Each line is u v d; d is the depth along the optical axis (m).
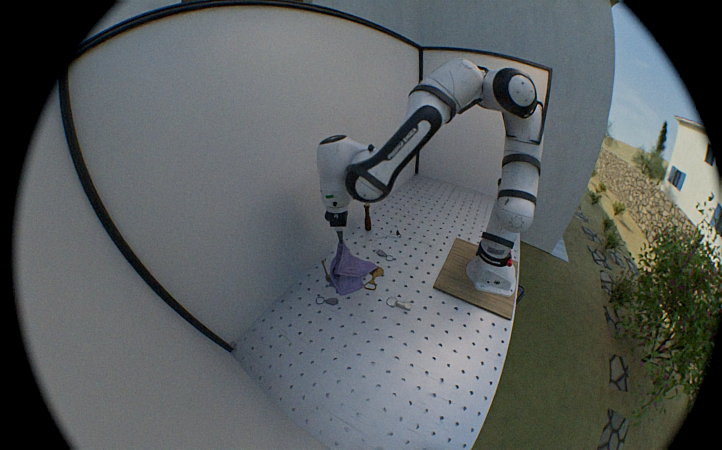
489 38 0.869
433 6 0.840
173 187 0.286
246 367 0.513
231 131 0.352
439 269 0.782
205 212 0.380
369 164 0.374
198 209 0.361
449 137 1.134
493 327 0.582
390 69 0.706
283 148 0.502
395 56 0.683
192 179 0.320
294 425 0.375
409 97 0.357
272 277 0.655
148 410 0.067
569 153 1.122
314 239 0.782
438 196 1.201
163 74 0.141
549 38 0.528
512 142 0.378
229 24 0.173
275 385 0.481
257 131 0.410
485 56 0.649
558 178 1.337
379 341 0.588
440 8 0.832
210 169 0.350
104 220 0.150
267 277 0.635
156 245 0.286
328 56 0.442
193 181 0.325
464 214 1.055
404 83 0.849
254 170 0.456
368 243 0.910
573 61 0.535
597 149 0.883
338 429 0.399
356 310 0.671
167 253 0.316
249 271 0.560
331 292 0.728
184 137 0.261
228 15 0.151
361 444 0.368
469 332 0.582
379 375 0.511
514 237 0.549
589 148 0.942
